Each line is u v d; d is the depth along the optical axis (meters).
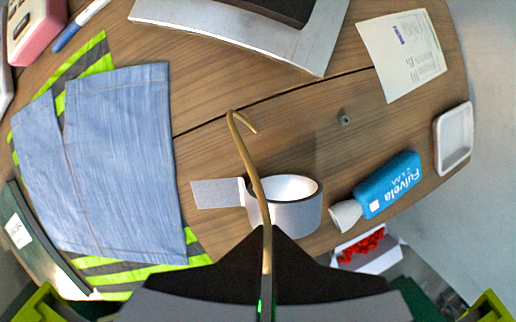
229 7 0.141
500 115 0.154
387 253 1.079
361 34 0.166
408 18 0.158
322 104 0.189
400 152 0.213
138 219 0.207
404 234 0.613
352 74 0.181
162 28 0.152
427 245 0.470
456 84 0.188
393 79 0.183
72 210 0.197
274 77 0.178
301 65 0.163
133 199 0.199
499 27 0.085
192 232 0.220
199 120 0.184
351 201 0.207
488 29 0.108
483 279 0.210
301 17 0.136
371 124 0.199
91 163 0.182
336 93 0.186
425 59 0.175
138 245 0.219
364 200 0.197
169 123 0.180
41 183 0.180
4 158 0.160
